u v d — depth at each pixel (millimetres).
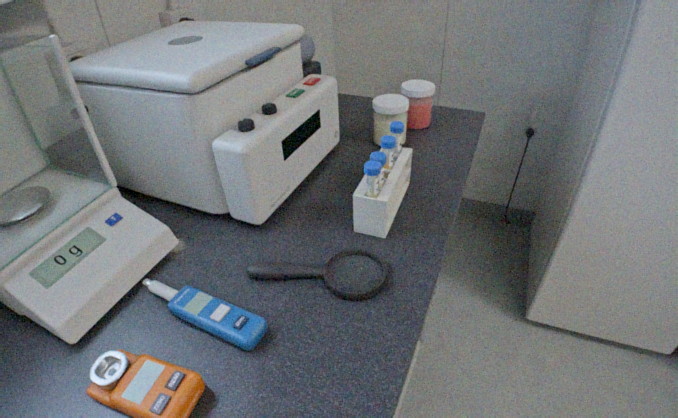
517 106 1597
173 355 424
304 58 893
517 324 1463
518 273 1672
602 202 1052
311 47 905
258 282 509
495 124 1681
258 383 397
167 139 551
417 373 1324
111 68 526
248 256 549
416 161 742
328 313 466
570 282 1253
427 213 613
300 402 379
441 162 735
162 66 507
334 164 744
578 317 1324
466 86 1636
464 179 686
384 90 1796
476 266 1717
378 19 1616
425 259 532
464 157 747
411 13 1549
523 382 1273
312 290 495
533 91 1535
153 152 584
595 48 1167
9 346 428
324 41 1672
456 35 1531
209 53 545
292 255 548
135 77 506
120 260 496
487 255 1769
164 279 518
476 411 1205
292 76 677
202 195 595
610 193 1027
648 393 1190
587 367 1295
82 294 449
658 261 1077
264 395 386
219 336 434
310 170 693
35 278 439
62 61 437
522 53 1469
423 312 462
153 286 485
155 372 375
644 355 1308
